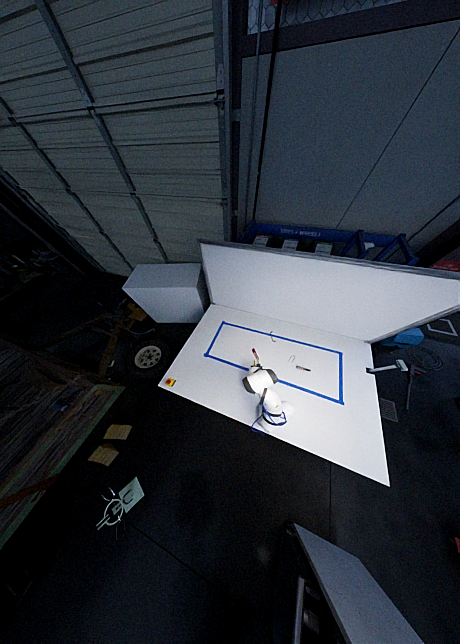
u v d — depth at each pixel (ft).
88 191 6.171
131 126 4.054
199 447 5.384
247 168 3.999
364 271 3.036
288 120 3.137
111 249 9.328
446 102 2.470
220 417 5.895
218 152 3.912
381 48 2.298
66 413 3.892
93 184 5.942
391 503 4.419
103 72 3.413
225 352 4.971
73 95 3.914
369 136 2.977
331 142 3.191
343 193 3.790
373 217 3.987
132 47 2.968
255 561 3.951
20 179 7.005
